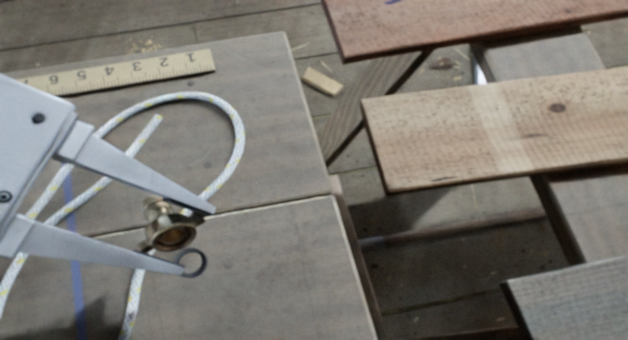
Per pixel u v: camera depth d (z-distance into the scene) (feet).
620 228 2.046
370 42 2.271
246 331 1.453
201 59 1.772
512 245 4.320
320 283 1.506
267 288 1.499
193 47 1.810
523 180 4.540
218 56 1.797
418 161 2.069
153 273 1.511
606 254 2.006
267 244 1.548
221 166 1.641
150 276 1.508
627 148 2.101
